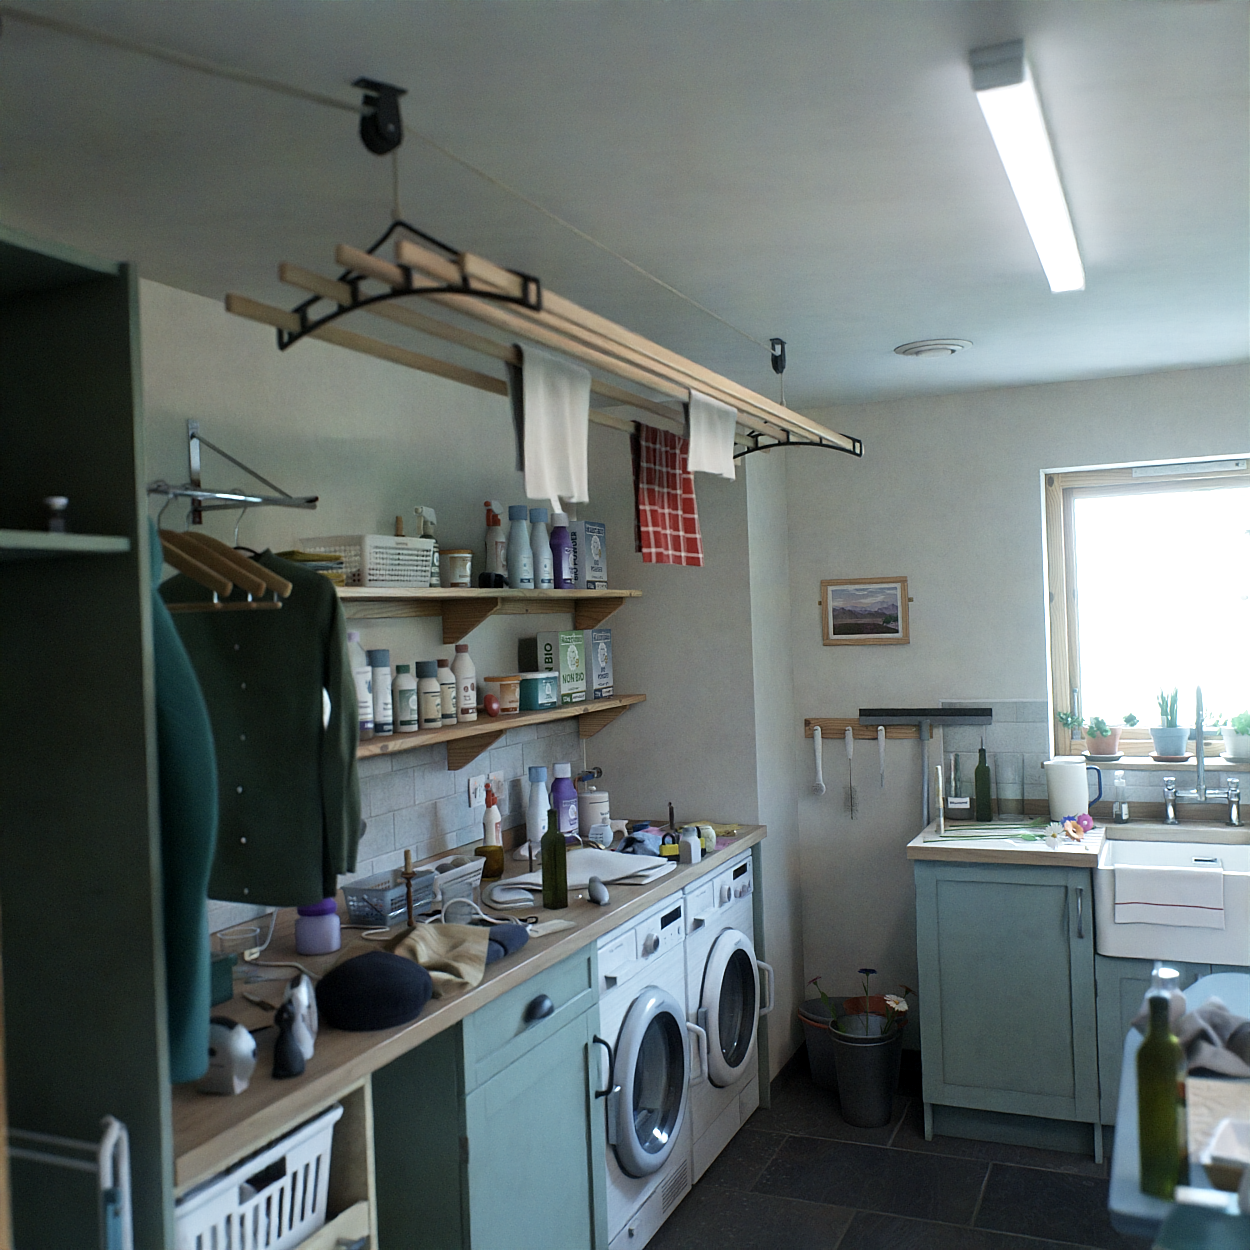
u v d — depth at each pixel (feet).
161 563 5.628
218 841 7.583
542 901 9.995
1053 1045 11.723
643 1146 10.140
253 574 6.912
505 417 12.624
